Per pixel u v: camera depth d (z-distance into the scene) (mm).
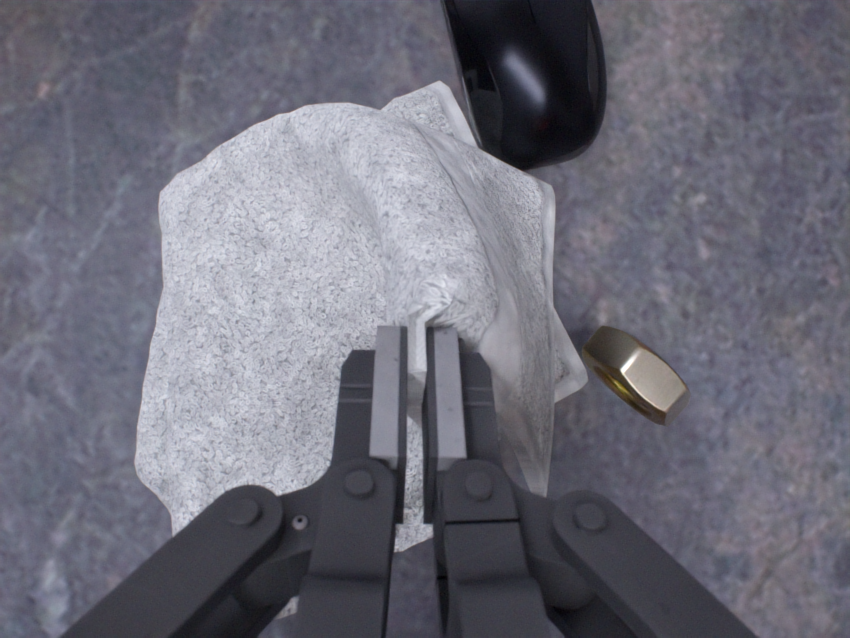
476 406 137
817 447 302
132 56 289
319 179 245
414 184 184
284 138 245
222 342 255
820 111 302
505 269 193
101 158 288
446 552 111
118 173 289
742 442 300
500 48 260
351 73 293
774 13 301
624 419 298
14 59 287
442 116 284
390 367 139
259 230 256
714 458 300
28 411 287
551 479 297
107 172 288
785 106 302
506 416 174
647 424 298
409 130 220
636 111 298
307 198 252
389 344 143
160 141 289
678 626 101
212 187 254
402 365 139
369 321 260
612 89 298
